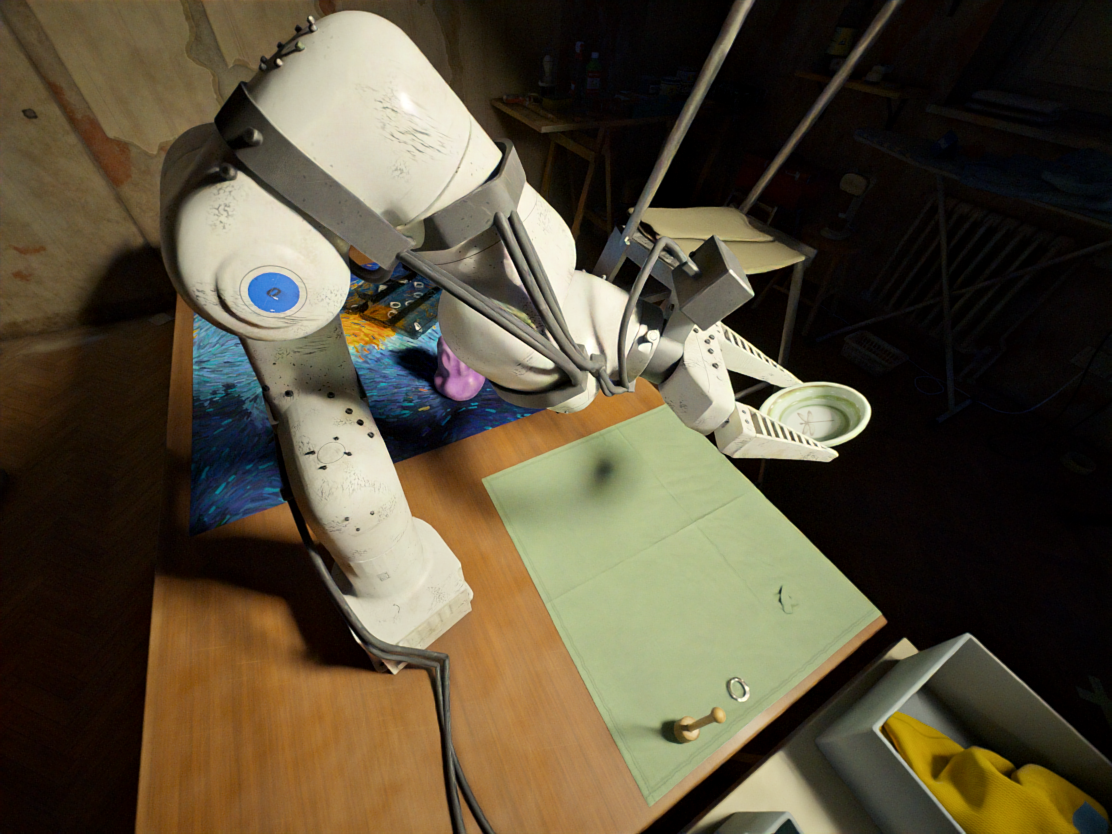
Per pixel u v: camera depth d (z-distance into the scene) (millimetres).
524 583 547
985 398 1977
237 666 469
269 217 184
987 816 339
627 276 2600
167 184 204
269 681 461
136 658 1102
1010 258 1804
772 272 2726
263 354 351
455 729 440
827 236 2050
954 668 453
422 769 417
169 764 410
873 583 1338
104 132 1694
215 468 643
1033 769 371
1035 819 329
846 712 459
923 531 1474
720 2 2522
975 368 2060
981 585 1350
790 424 444
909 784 356
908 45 1908
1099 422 1757
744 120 2681
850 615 538
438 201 212
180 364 797
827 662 500
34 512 1365
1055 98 1767
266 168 173
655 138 2915
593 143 2338
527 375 296
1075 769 384
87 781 937
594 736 442
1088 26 1636
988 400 1968
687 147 3091
